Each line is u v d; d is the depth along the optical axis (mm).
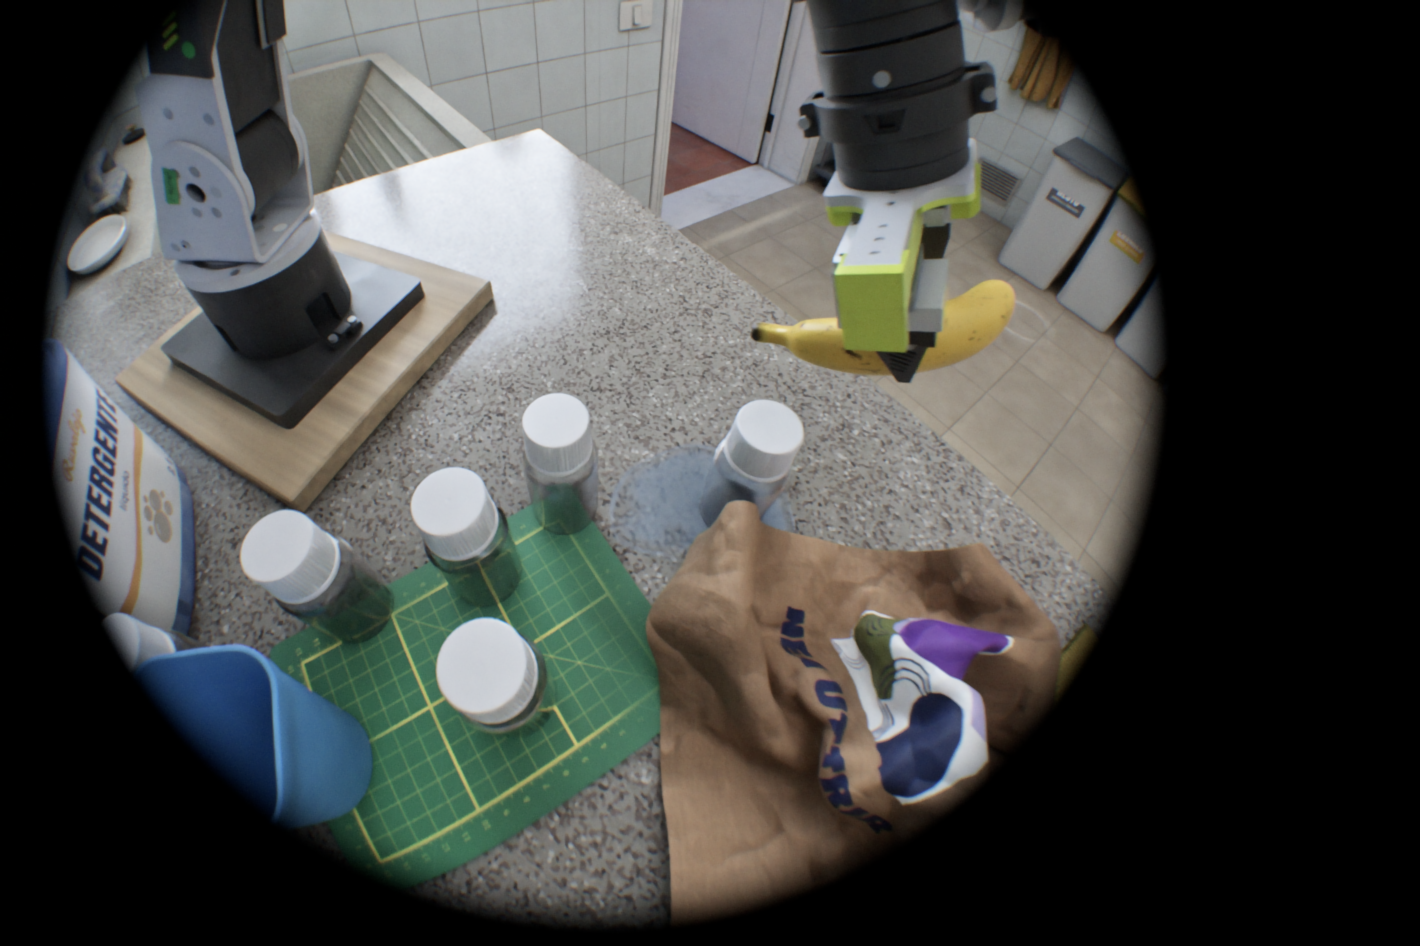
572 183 527
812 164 2284
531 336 374
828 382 346
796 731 193
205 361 310
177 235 251
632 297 405
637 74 1453
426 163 560
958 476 295
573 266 431
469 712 142
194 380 318
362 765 180
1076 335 1674
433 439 312
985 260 1968
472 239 457
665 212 2143
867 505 284
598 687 220
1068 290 1742
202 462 296
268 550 173
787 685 197
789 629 229
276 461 278
